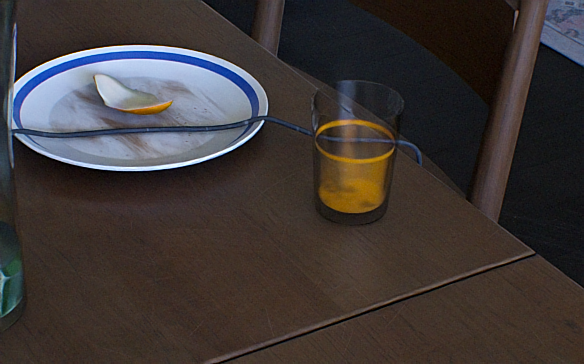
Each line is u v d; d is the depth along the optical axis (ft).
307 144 3.646
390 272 3.155
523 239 7.855
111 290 3.059
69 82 3.836
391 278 3.135
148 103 3.748
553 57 9.898
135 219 3.308
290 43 9.946
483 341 2.947
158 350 2.883
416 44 10.004
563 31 10.244
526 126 9.002
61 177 3.461
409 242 3.264
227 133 3.620
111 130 3.598
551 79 9.597
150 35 4.182
